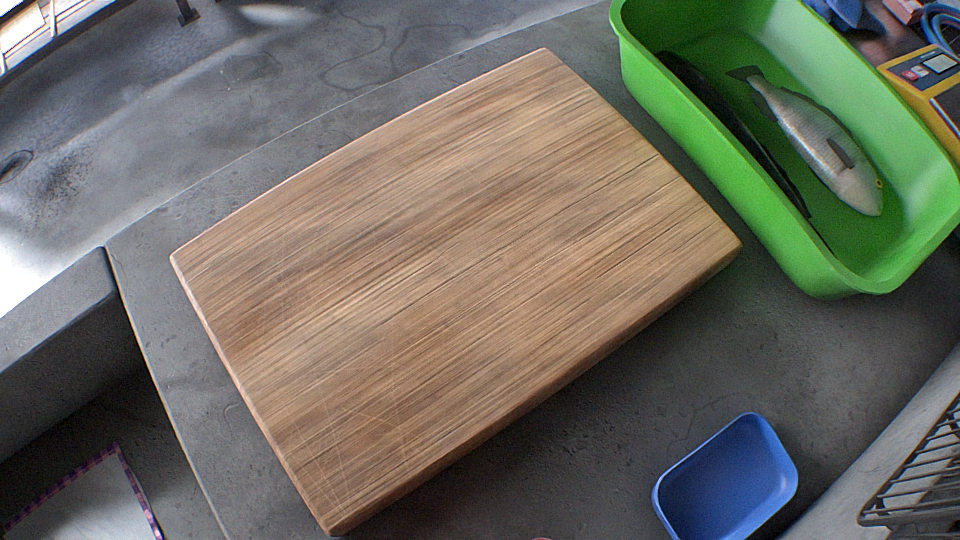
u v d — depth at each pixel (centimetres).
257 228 47.6
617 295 44.4
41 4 158.0
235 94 163.1
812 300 46.9
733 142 42.3
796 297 47.0
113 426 61.0
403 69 162.0
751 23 55.2
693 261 45.0
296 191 48.5
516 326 44.0
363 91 160.0
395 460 41.5
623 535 42.1
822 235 48.5
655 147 52.2
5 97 175.4
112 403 61.9
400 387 43.0
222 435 45.9
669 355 46.1
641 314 43.8
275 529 43.5
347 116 54.7
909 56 55.6
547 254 45.6
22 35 152.2
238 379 43.8
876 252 47.7
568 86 50.8
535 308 44.4
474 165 48.4
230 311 45.5
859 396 44.0
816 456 42.8
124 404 61.8
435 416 42.3
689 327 46.7
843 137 47.5
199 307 45.8
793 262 44.8
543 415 45.2
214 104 162.4
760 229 47.0
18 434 58.0
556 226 46.4
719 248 45.2
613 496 43.0
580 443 44.4
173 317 49.2
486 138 49.2
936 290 46.5
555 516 42.9
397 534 43.0
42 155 162.9
